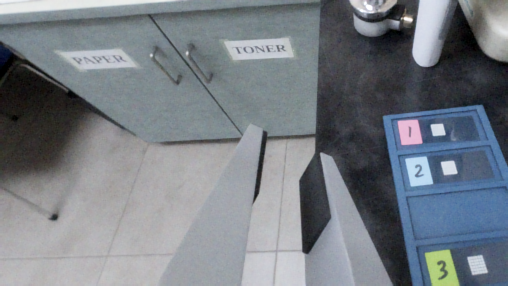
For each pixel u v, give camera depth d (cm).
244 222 5.9
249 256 103.8
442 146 29.4
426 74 35.0
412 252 24.6
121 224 113.1
